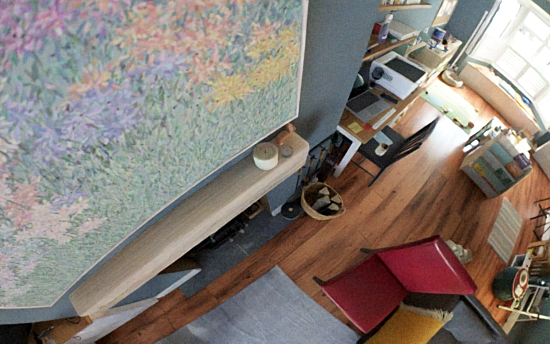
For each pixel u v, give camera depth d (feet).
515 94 6.502
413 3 2.374
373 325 3.346
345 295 3.661
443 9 4.697
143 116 0.819
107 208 1.054
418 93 4.677
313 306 4.779
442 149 6.707
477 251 5.050
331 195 5.596
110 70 0.536
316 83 1.839
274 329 4.524
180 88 0.846
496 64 6.722
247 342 4.347
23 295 0.672
